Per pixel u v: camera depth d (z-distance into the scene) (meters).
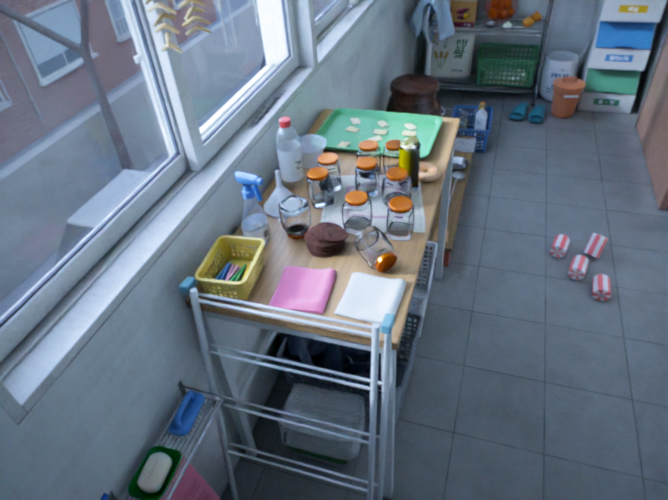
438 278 2.375
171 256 1.202
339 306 1.196
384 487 1.594
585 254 2.441
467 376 1.969
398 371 1.990
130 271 1.091
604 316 2.143
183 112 1.265
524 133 3.371
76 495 1.009
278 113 1.664
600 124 3.389
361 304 1.198
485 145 3.186
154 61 1.195
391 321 1.049
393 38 3.115
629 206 2.697
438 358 2.043
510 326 2.140
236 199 1.472
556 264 2.403
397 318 1.164
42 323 0.992
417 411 1.870
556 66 3.519
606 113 3.499
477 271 2.407
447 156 1.687
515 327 2.134
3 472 0.832
